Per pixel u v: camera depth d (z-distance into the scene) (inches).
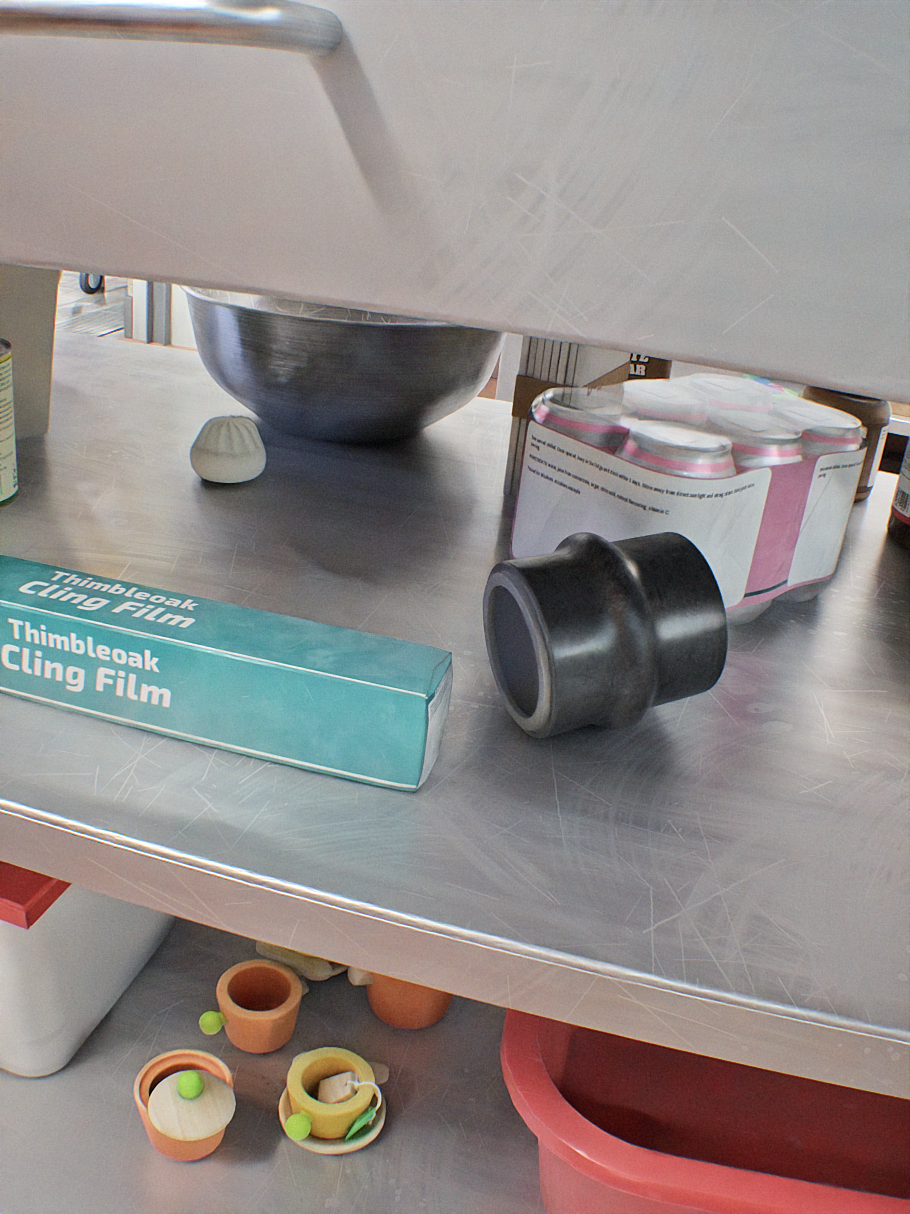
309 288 10.67
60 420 33.57
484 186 9.85
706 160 9.28
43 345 30.31
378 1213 23.54
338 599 24.18
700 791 18.88
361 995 29.68
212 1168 24.07
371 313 39.85
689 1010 14.73
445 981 15.60
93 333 118.57
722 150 9.21
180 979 29.37
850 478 25.17
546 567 18.78
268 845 16.34
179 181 10.53
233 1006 26.70
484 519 29.53
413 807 17.62
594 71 9.20
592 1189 20.79
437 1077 27.36
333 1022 28.67
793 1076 28.18
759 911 16.11
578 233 9.82
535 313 10.22
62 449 31.16
